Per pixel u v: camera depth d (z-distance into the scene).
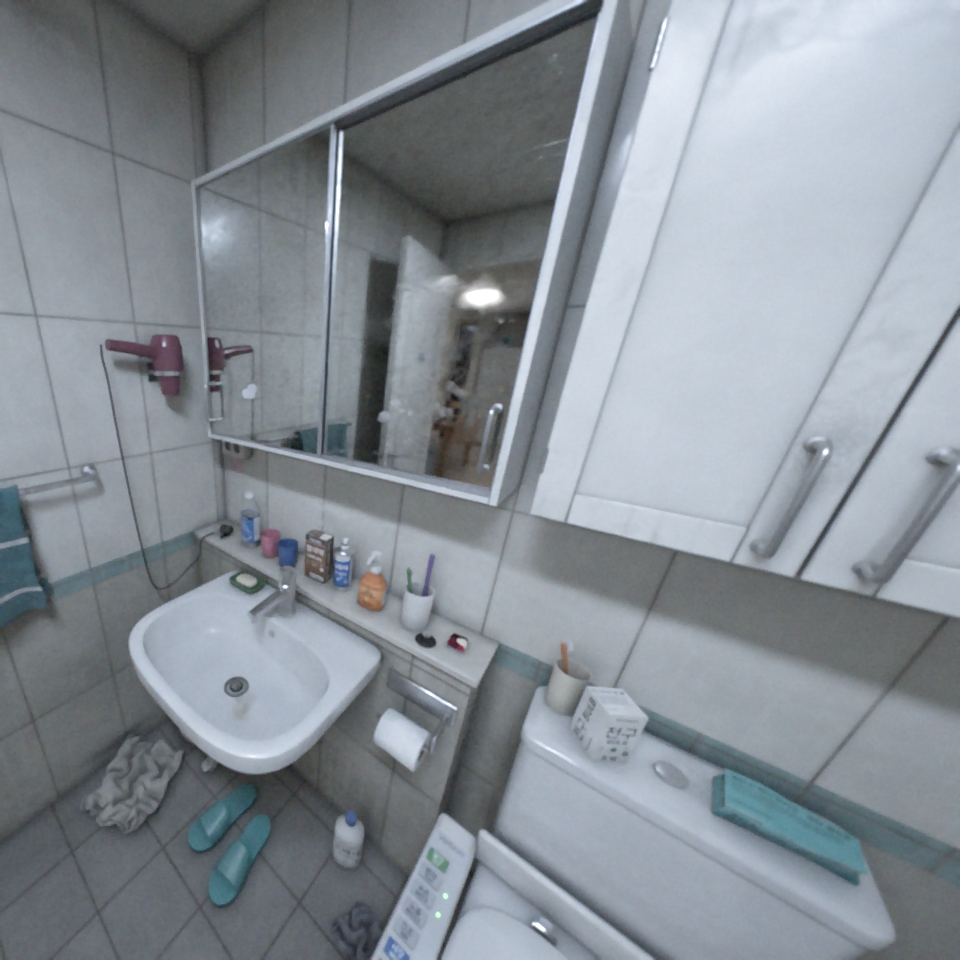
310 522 1.213
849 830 0.583
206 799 1.311
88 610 1.206
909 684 0.510
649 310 0.458
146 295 1.084
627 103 0.543
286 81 0.879
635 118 0.542
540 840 0.754
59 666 1.183
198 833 1.199
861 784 0.563
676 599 0.651
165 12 0.888
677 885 0.607
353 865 1.124
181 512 1.373
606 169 0.574
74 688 1.241
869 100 0.334
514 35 0.494
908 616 0.497
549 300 0.552
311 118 0.862
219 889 1.074
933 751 0.511
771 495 0.428
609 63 0.464
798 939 0.521
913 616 0.494
